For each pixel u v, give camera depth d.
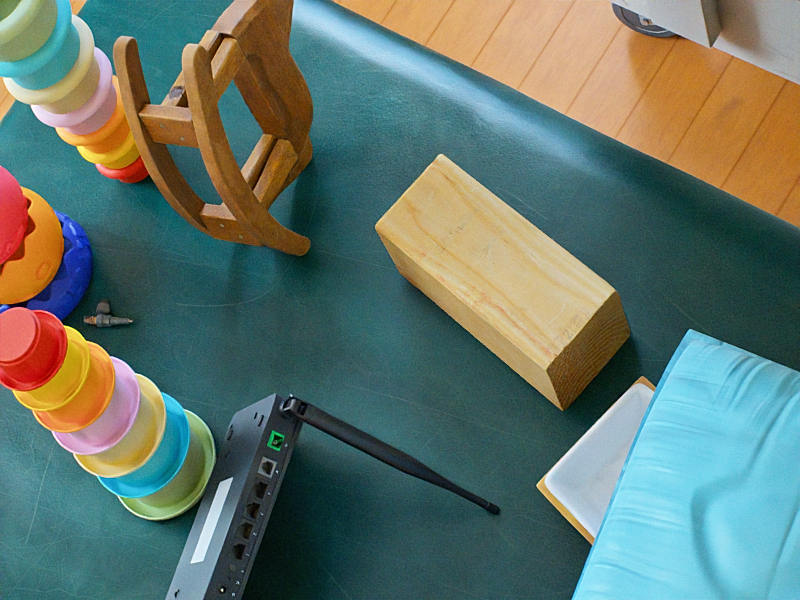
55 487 1.531
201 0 1.701
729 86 2.068
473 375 1.453
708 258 1.431
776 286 1.403
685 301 1.421
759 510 0.976
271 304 1.543
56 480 1.533
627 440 1.364
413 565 1.402
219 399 1.519
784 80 2.049
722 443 1.014
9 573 1.511
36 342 1.247
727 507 0.985
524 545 1.380
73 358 1.292
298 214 1.571
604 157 1.504
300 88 1.541
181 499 1.484
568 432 1.406
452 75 1.589
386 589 1.400
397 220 1.429
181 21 1.698
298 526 1.446
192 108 1.379
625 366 1.414
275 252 1.562
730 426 1.022
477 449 1.426
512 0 2.210
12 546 1.521
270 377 1.514
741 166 2.021
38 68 1.418
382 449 1.360
